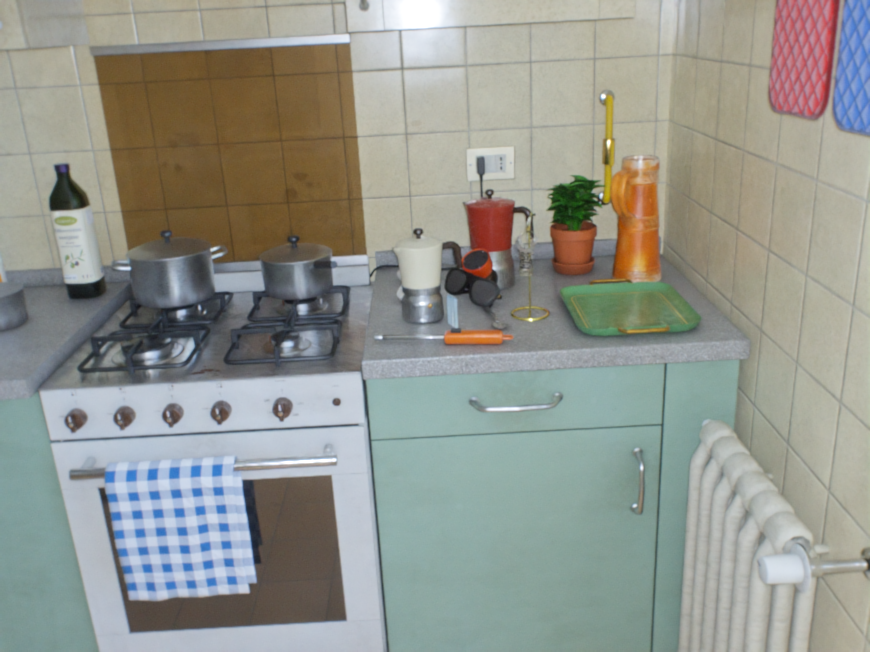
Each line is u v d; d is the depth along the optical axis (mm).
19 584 1716
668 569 1741
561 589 1752
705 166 1757
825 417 1276
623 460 1648
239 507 1608
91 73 1935
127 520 1559
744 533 1293
